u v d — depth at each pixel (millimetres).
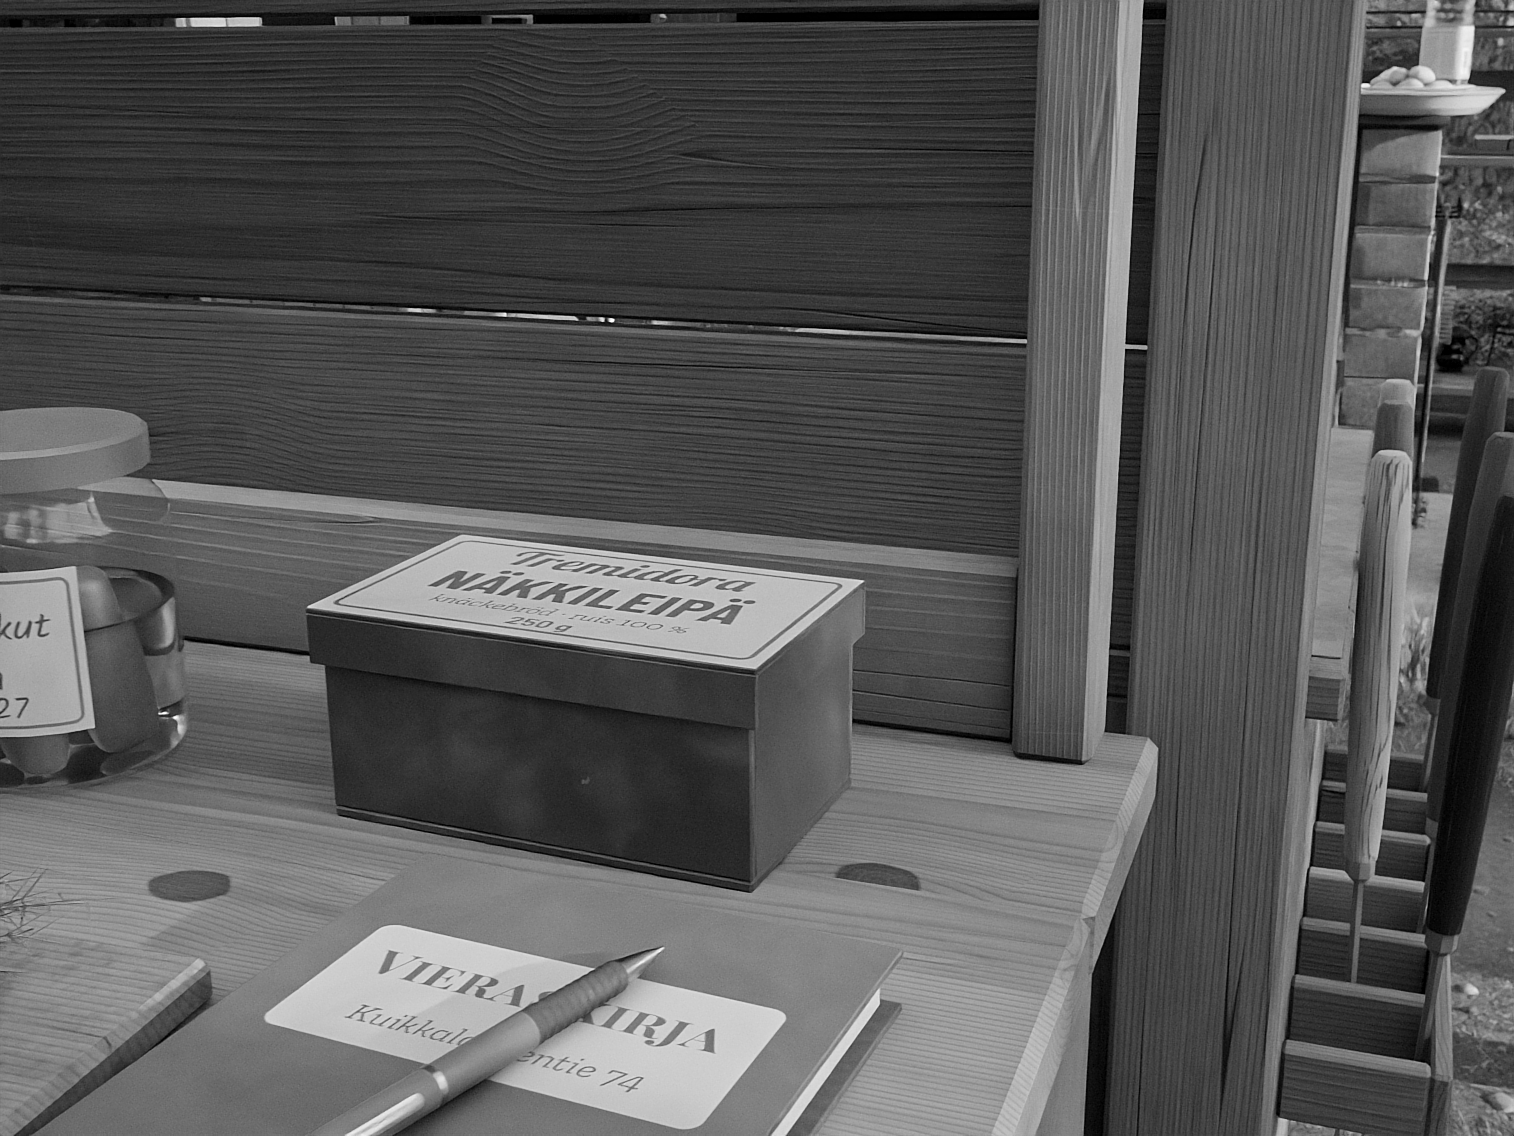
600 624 578
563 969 479
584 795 577
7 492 606
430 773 599
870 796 634
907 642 682
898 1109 449
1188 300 688
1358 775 928
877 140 758
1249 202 670
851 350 787
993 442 776
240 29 846
